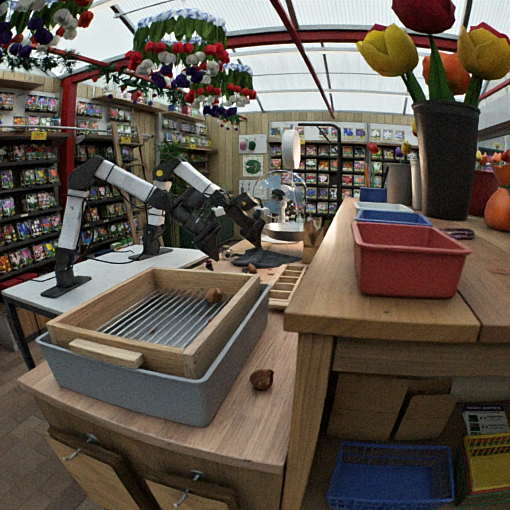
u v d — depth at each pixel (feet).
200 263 4.393
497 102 8.250
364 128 15.289
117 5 4.859
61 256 2.904
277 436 1.361
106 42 6.235
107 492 1.536
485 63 2.108
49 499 2.691
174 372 1.385
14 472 2.969
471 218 3.370
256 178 17.849
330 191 16.628
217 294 2.262
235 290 2.464
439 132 2.799
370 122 15.356
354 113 15.419
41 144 7.378
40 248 7.858
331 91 13.041
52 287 3.023
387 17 4.868
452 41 4.897
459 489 1.547
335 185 16.343
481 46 2.003
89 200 9.604
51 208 7.983
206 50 4.601
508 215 2.402
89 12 2.867
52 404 1.532
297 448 1.164
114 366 1.365
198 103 8.313
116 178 2.883
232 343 1.621
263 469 1.209
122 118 10.446
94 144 9.377
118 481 1.391
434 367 0.916
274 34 5.910
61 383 1.583
